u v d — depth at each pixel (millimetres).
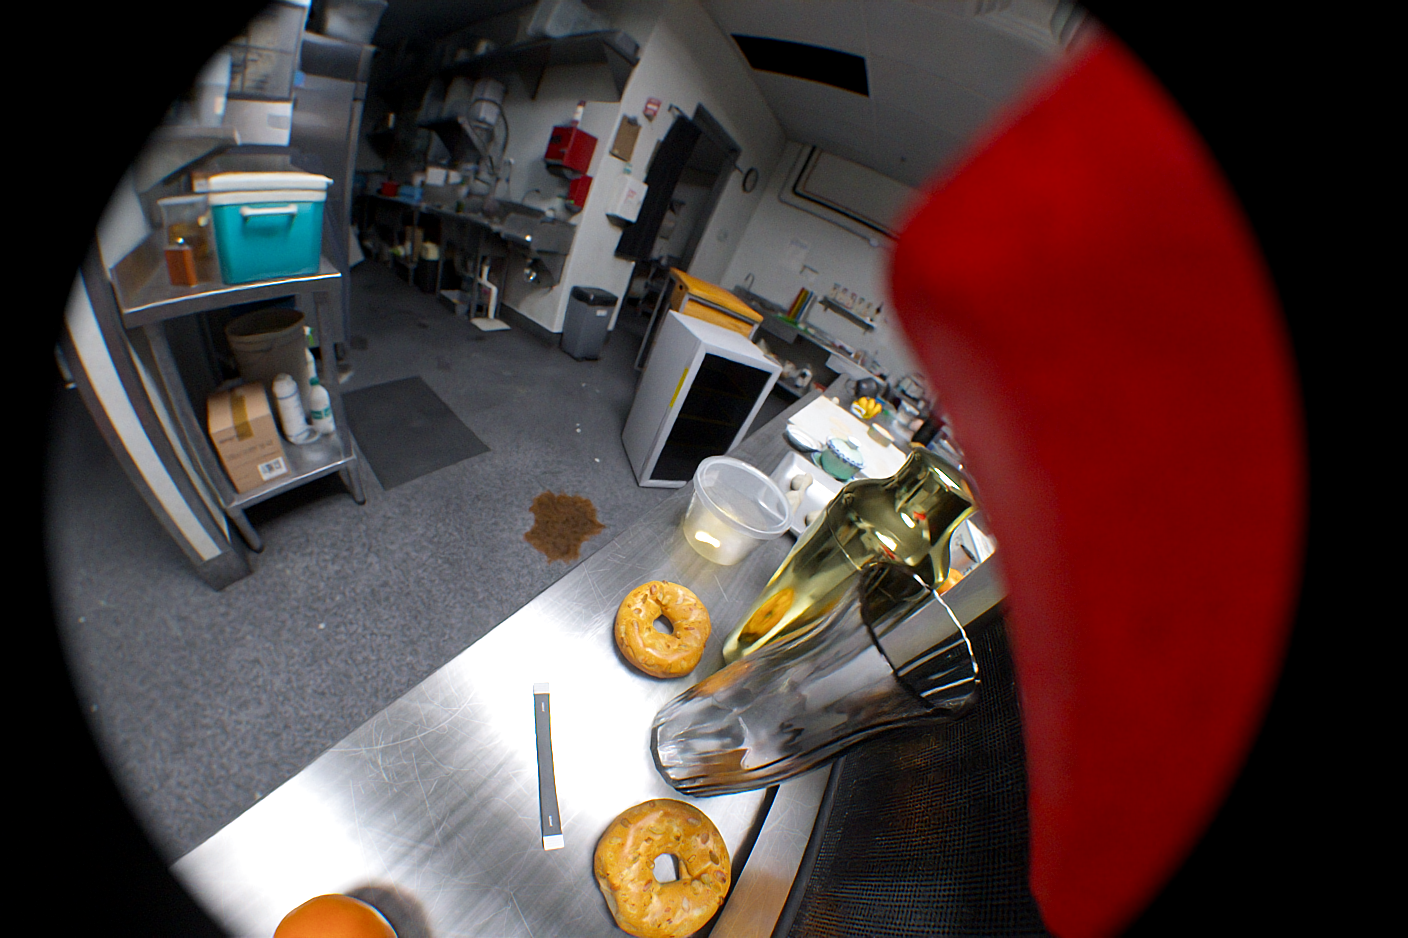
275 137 589
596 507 1619
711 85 1894
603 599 292
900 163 2404
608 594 297
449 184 2416
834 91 1791
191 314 638
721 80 1903
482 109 1906
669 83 1675
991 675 119
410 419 1529
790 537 469
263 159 611
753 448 639
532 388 2201
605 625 273
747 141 2716
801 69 1668
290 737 493
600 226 2324
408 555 1053
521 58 1498
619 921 109
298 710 551
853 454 618
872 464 839
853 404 1522
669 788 192
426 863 105
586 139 1748
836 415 1067
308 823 88
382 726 150
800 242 3686
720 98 2062
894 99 1520
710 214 3235
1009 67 680
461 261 3044
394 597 926
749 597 357
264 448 672
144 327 244
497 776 160
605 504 1657
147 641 353
